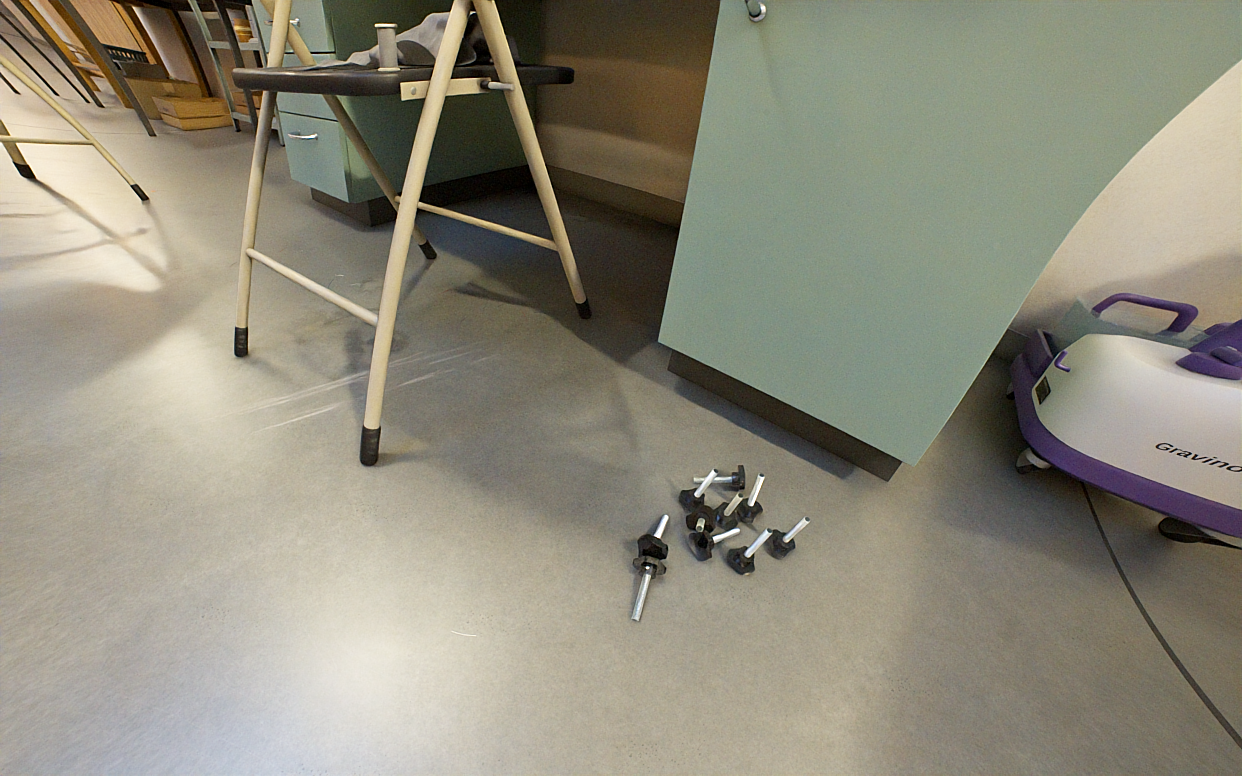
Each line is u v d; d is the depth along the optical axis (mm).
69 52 3431
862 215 449
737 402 734
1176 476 499
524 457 606
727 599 469
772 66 430
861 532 551
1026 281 373
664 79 1201
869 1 349
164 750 297
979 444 714
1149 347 544
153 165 1694
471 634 413
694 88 1165
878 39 360
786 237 513
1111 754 360
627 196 1452
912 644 427
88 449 505
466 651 398
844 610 462
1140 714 389
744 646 427
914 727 359
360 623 402
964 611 459
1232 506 488
